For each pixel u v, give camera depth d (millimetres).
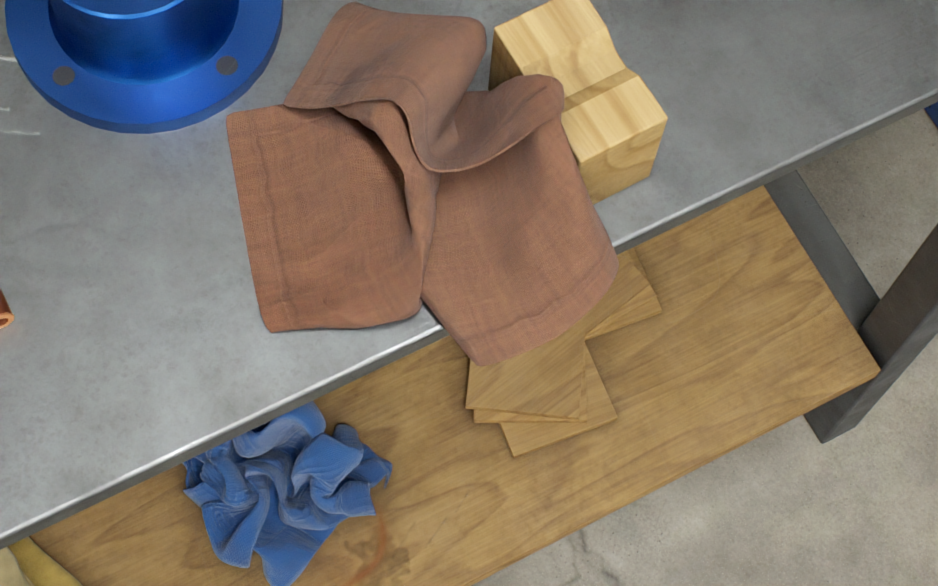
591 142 552
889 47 625
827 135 609
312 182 585
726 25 626
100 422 556
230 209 588
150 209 587
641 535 1469
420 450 1262
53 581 1200
